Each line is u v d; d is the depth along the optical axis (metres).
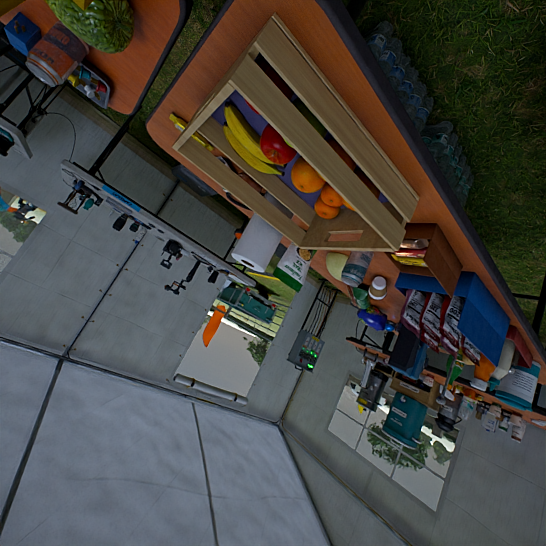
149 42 0.544
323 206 0.686
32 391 2.378
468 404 2.508
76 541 1.805
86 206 2.345
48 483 1.950
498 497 2.427
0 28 1.579
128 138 2.927
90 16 0.437
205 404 3.619
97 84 0.721
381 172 0.511
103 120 2.795
